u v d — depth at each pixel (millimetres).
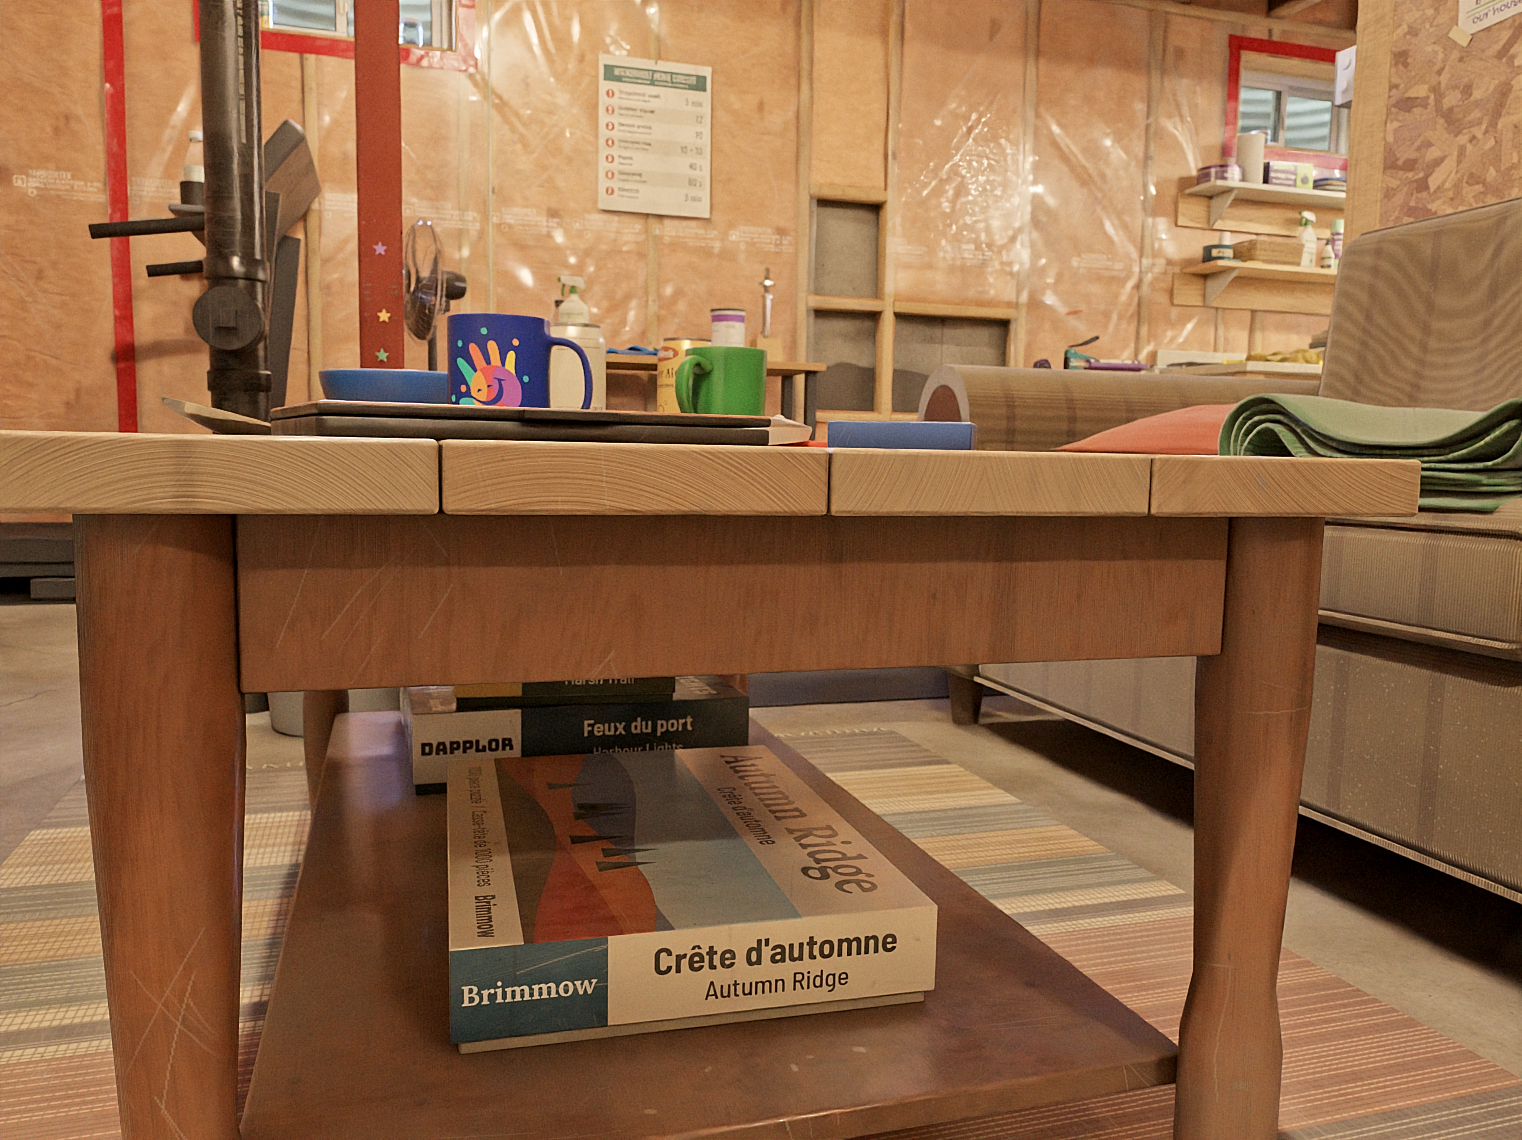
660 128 4456
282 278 4062
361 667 422
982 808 1507
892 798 1543
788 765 1104
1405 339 1858
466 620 431
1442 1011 984
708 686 1116
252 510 373
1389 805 1102
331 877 796
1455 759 1032
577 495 403
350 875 801
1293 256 5147
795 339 4742
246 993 962
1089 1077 566
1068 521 503
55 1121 776
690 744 1060
